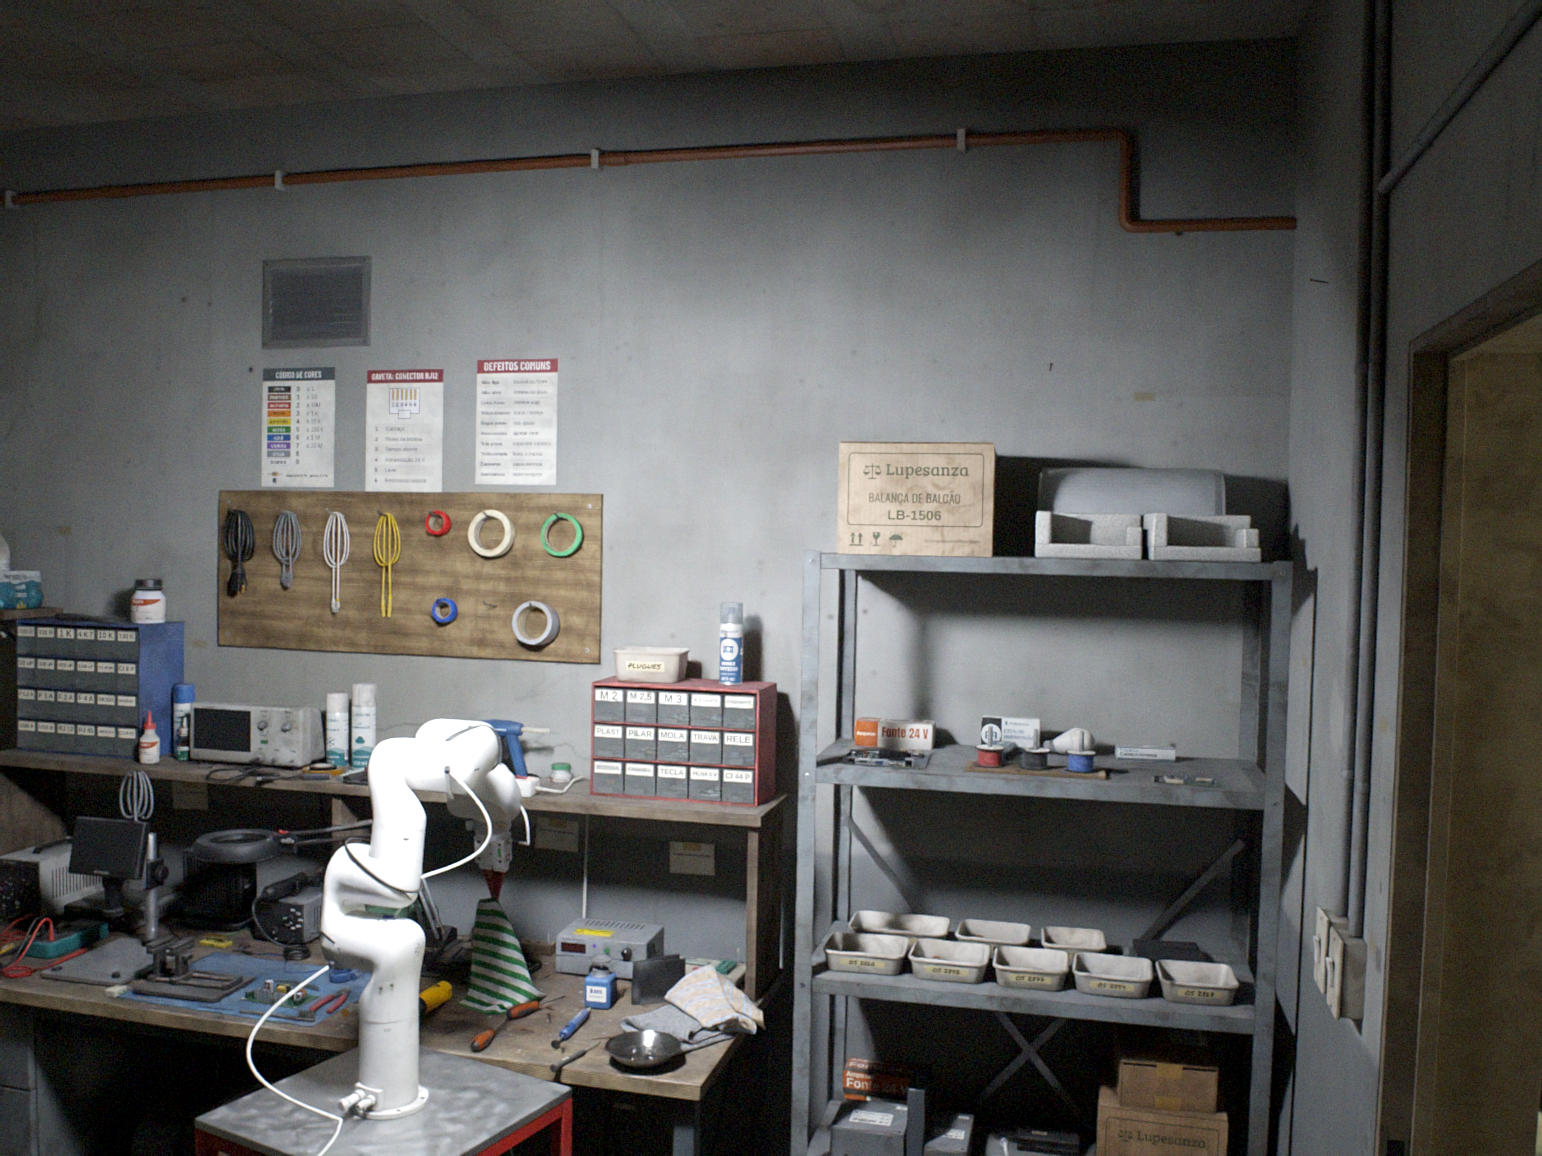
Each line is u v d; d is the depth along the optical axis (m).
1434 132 1.507
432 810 3.119
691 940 2.971
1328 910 1.962
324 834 3.137
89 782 3.359
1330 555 2.163
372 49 2.790
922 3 2.504
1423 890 1.658
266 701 3.221
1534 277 1.192
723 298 2.909
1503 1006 1.638
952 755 2.649
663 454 2.954
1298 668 2.448
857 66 2.822
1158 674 2.708
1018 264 2.752
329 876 2.055
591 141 2.974
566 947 2.779
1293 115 2.611
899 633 2.836
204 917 3.057
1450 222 1.474
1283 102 2.615
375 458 3.122
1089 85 2.706
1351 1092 1.848
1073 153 2.718
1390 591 1.731
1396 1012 1.670
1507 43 1.233
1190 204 2.665
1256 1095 2.294
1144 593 2.711
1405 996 1.667
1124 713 2.727
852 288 2.839
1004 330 2.764
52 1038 2.697
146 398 3.282
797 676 2.894
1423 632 1.650
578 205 2.986
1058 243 2.731
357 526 3.128
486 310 3.048
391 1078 2.018
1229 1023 2.307
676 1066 2.308
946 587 2.809
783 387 2.882
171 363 3.261
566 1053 2.354
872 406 2.836
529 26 2.655
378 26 2.661
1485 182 1.342
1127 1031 2.569
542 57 2.830
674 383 2.942
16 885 3.010
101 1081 2.840
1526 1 1.162
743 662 2.923
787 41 2.715
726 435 2.917
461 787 2.096
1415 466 1.647
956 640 2.807
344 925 2.045
